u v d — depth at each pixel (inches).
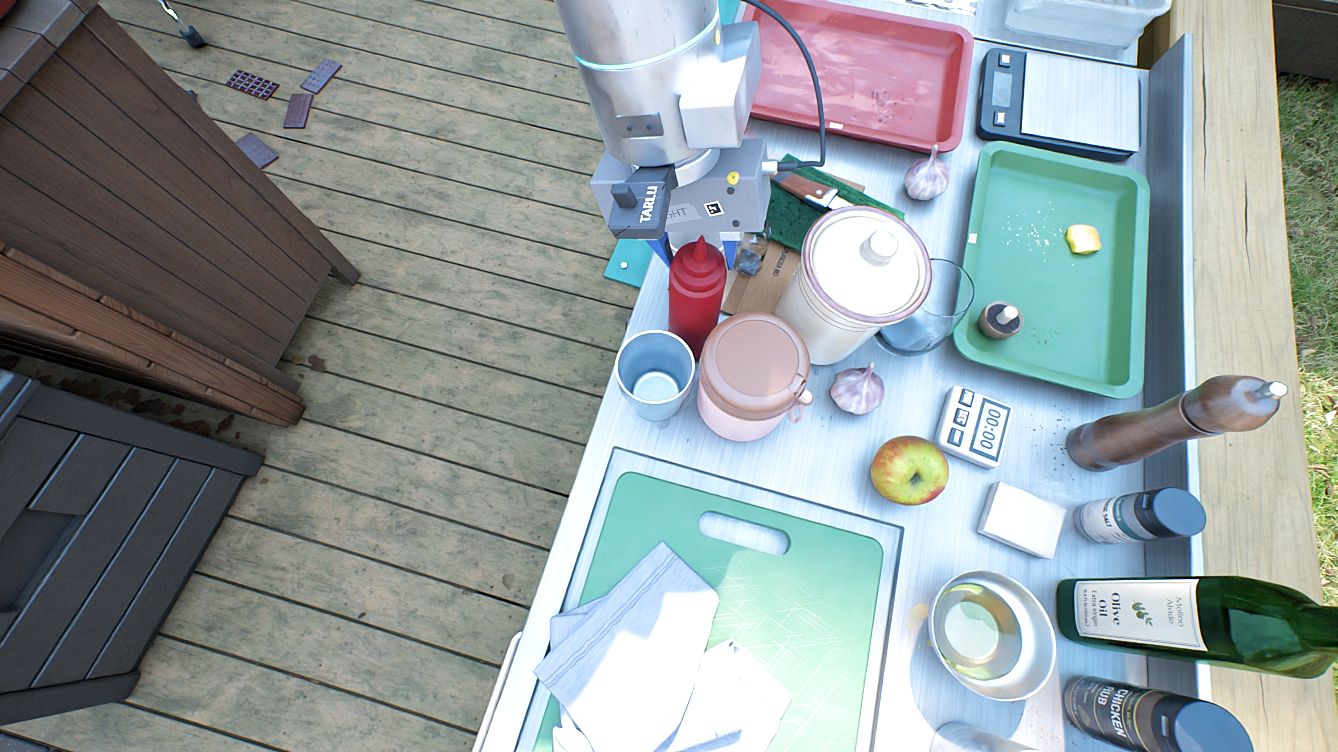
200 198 47.34
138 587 50.92
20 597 43.00
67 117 37.91
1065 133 30.15
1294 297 83.85
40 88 36.33
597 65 13.68
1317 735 21.55
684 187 17.23
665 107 14.23
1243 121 31.45
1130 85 31.26
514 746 21.10
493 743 21.13
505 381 63.86
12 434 39.10
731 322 21.34
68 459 42.69
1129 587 19.56
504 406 62.86
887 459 22.70
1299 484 24.71
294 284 59.10
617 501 23.98
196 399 57.92
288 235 56.75
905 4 34.52
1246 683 22.09
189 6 83.05
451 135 75.70
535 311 66.85
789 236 28.05
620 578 22.93
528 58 80.48
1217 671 22.21
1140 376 25.08
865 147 30.81
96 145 39.74
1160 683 21.49
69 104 37.85
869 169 30.30
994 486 24.22
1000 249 28.52
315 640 54.64
